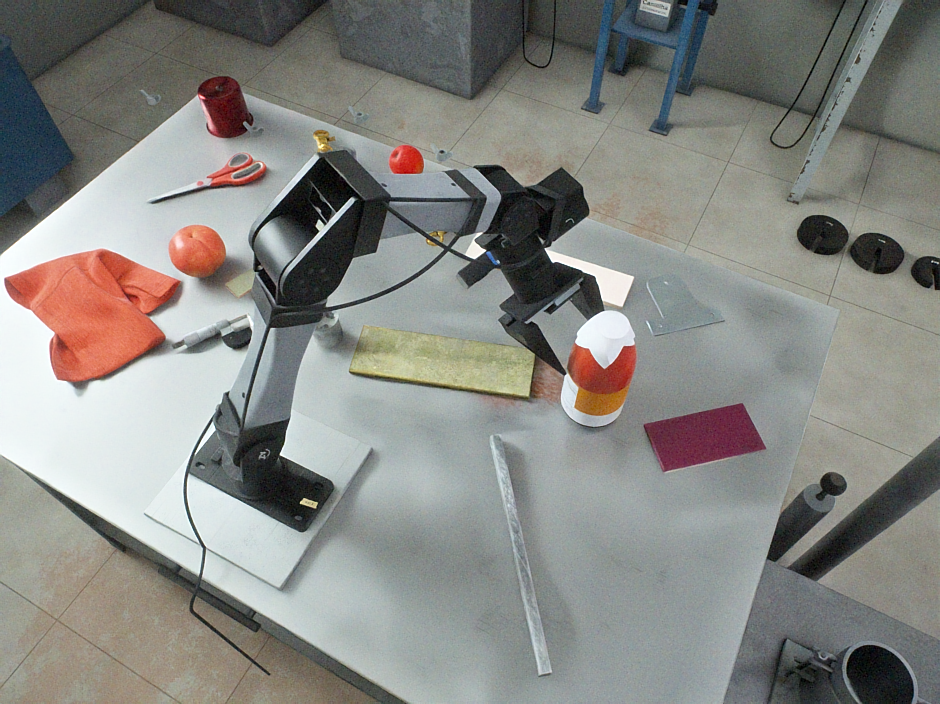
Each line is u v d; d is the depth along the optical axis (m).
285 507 0.902
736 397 1.018
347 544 0.894
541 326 1.091
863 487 1.797
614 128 2.607
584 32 2.841
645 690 0.798
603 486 0.939
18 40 2.664
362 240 0.668
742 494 0.933
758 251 2.258
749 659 1.284
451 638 0.830
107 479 0.945
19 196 2.231
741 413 0.995
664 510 0.920
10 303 1.116
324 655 1.400
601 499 0.929
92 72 2.804
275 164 1.303
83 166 2.488
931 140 2.506
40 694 1.523
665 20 2.378
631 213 2.356
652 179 2.450
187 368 1.046
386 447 0.972
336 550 0.890
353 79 2.778
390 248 1.183
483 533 0.903
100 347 1.059
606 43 2.450
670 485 0.940
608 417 0.966
